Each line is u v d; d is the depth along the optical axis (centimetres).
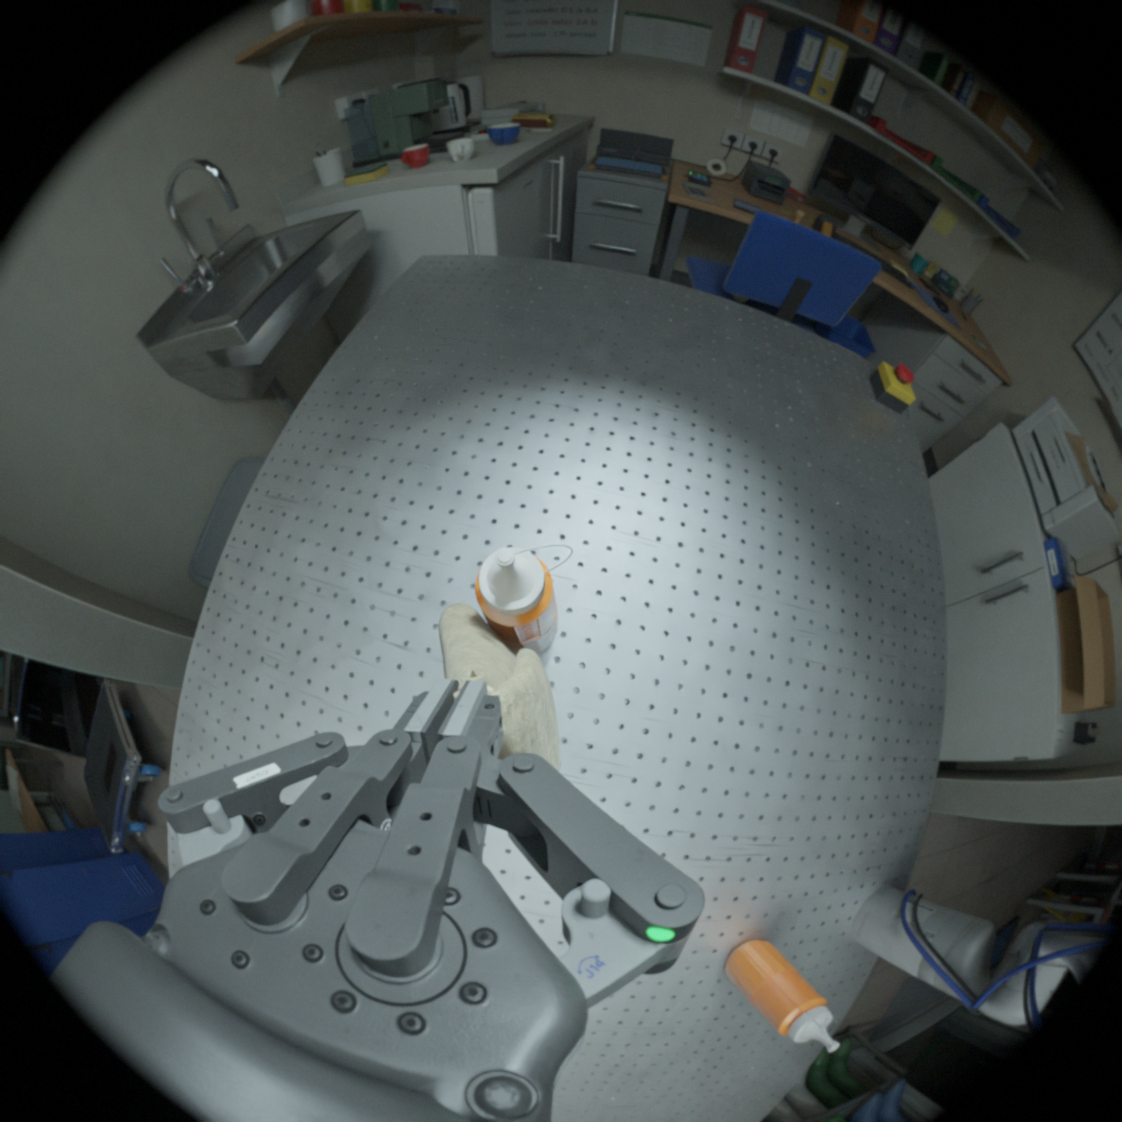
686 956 28.6
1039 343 53.4
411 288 56.7
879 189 65.0
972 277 80.2
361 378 49.2
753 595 41.4
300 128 36.9
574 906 5.6
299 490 43.3
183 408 55.4
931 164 36.9
